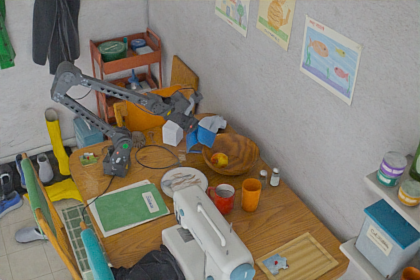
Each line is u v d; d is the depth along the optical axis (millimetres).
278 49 1743
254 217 1717
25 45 2642
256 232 1655
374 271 1267
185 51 2560
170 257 1492
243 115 2142
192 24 2383
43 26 2492
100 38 2880
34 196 1538
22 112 2870
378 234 1230
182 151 2033
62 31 2566
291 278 1477
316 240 1623
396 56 1216
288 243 1598
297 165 1833
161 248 1536
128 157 1896
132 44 2909
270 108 1910
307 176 1787
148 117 2159
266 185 1864
